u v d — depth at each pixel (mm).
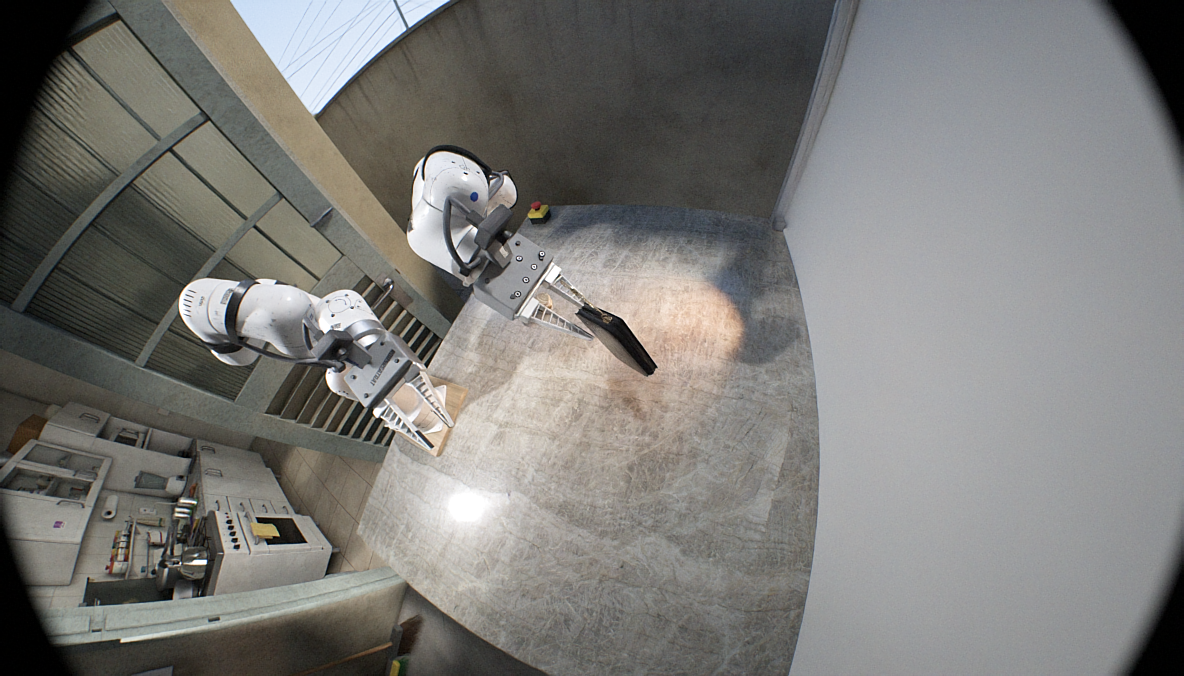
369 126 1268
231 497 832
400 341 286
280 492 1294
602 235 828
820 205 473
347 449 753
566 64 912
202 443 1001
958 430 137
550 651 299
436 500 472
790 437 423
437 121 1264
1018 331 84
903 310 238
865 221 316
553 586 363
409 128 1308
